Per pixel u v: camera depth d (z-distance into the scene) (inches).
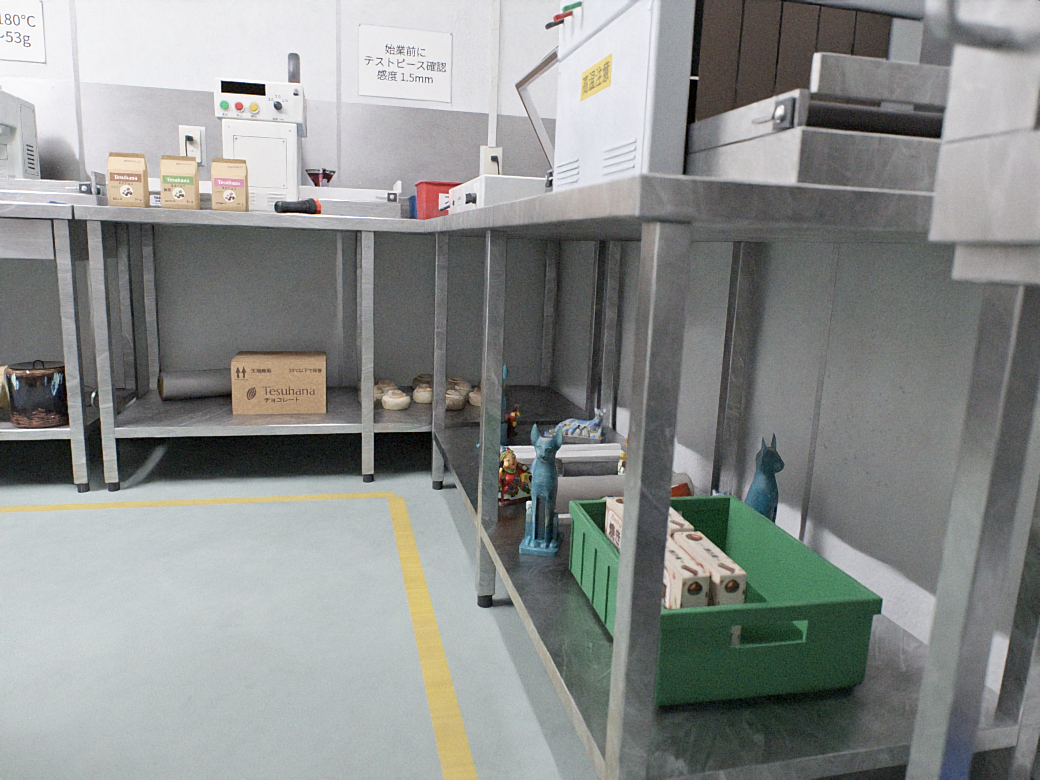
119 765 43.02
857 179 29.75
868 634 39.23
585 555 49.12
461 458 80.29
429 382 115.25
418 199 95.56
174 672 52.47
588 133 46.18
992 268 19.19
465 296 120.10
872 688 40.01
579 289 112.33
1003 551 20.63
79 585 64.73
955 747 21.70
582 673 40.48
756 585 50.27
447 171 115.55
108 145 104.00
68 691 49.74
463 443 86.37
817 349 56.74
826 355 55.67
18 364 86.72
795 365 59.50
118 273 105.27
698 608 36.73
